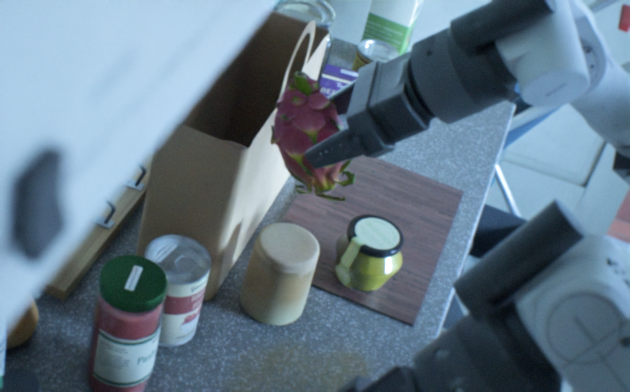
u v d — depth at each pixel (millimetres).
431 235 1496
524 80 956
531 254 709
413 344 1325
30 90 223
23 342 1212
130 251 1379
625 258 2989
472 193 1596
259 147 1255
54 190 242
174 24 301
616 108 1055
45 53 223
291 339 1301
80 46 240
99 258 1359
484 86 993
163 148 1232
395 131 1052
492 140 1718
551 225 703
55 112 241
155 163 1248
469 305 728
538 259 709
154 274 1118
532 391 701
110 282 1098
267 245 1276
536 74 943
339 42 1881
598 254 719
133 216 1433
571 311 667
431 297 1400
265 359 1268
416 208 1539
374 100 1052
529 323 700
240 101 1542
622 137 1093
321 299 1365
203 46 338
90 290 1311
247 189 1283
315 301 1360
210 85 1381
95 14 242
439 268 1448
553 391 710
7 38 203
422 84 1018
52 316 1266
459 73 998
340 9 2784
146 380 1190
